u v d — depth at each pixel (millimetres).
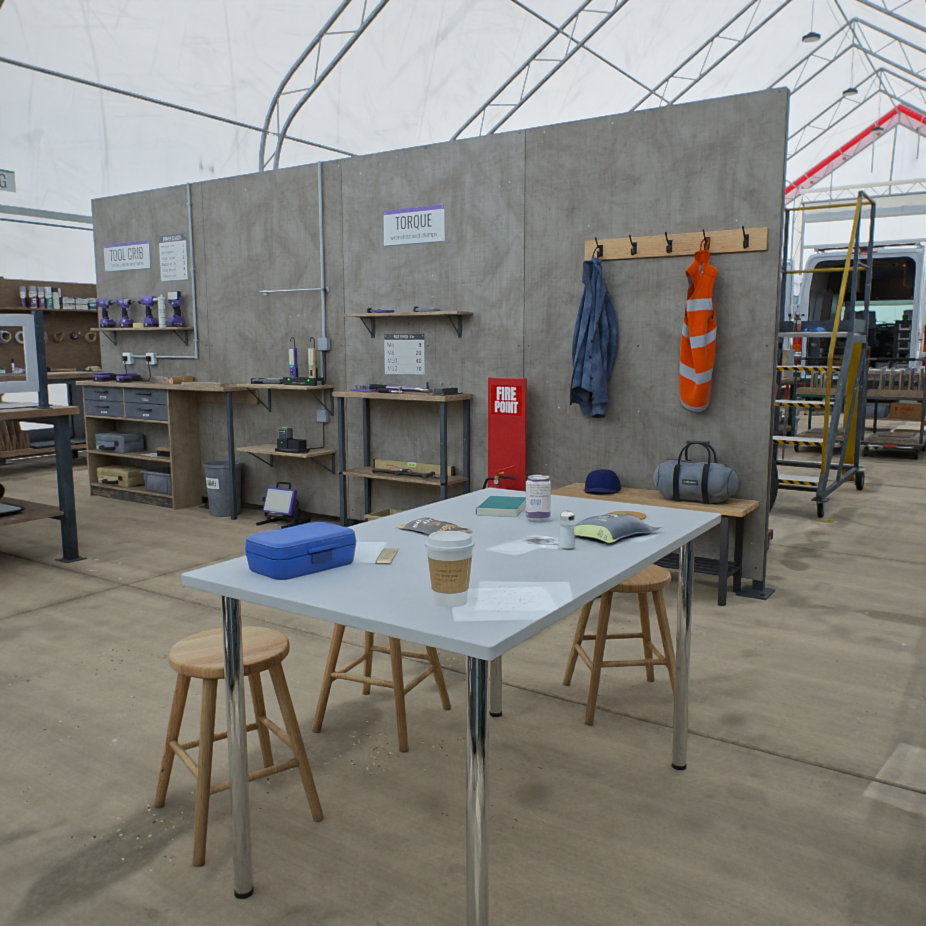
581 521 2015
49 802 2198
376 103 11903
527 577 1675
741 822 2097
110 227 6415
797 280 17100
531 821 2104
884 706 2755
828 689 2890
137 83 9249
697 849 1986
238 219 5634
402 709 2468
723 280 3906
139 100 9360
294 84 10716
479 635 1347
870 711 2719
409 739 2538
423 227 4801
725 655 3204
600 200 4193
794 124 20556
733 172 3821
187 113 9894
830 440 5720
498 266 4565
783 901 1802
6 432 7517
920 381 8544
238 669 1745
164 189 6014
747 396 3910
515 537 2014
